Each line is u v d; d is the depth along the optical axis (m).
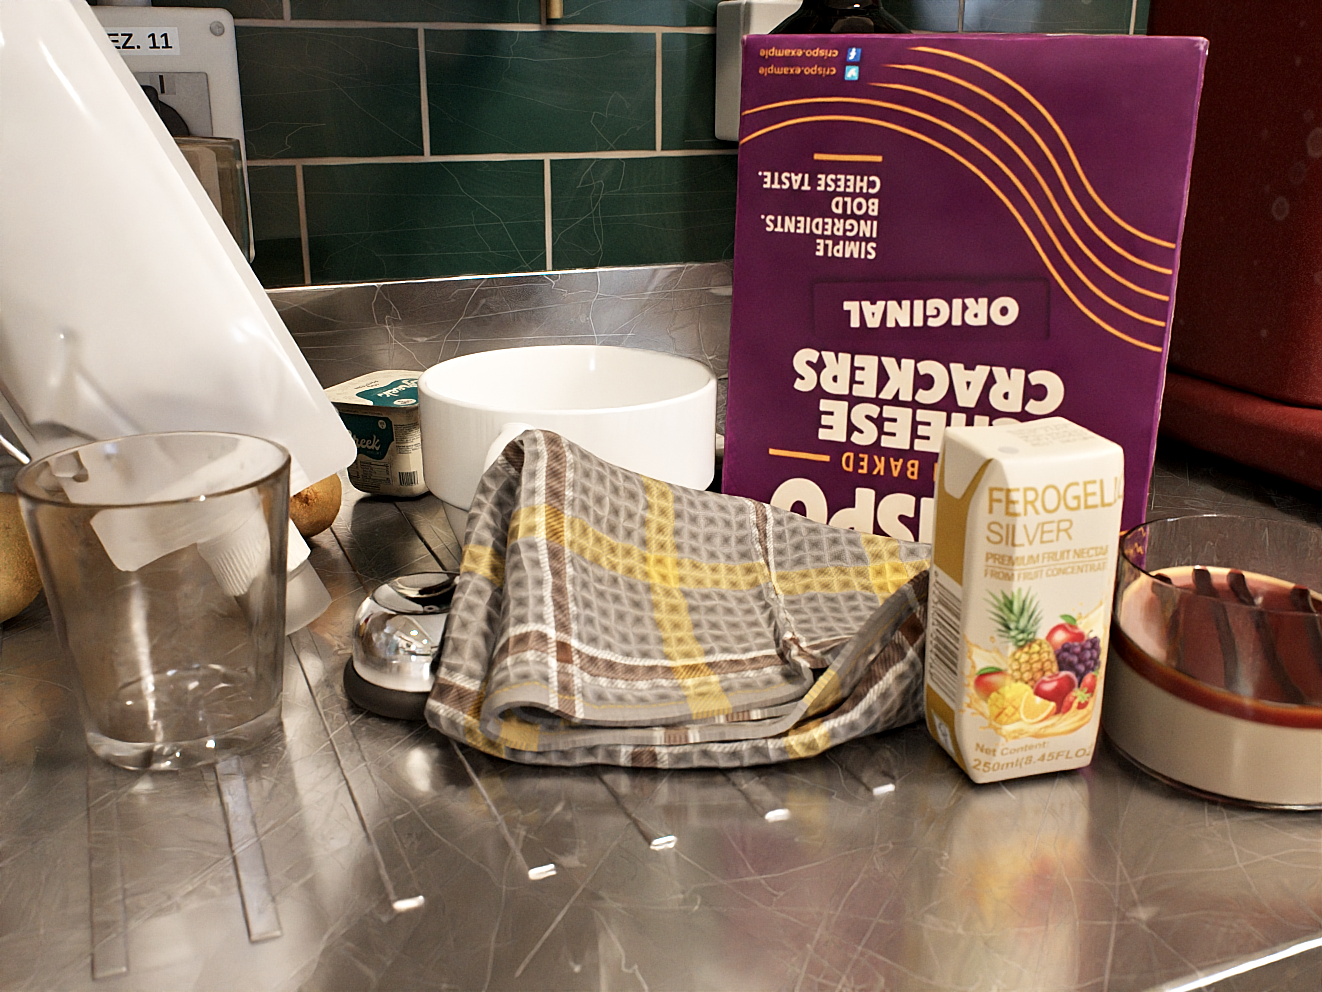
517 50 0.786
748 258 0.501
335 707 0.430
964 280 0.470
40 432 0.462
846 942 0.317
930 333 0.479
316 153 0.757
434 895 0.335
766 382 0.509
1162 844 0.358
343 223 0.774
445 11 0.764
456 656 0.403
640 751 0.390
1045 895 0.336
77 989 0.300
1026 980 0.304
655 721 0.392
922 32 0.890
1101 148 0.443
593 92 0.812
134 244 0.430
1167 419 0.699
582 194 0.827
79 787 0.385
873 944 0.317
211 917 0.326
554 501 0.425
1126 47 0.434
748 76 0.485
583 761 0.392
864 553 0.481
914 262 0.475
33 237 0.425
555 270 0.829
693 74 0.834
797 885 0.340
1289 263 0.630
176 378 0.444
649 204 0.847
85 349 0.437
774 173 0.489
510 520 0.424
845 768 0.396
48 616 0.504
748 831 0.364
